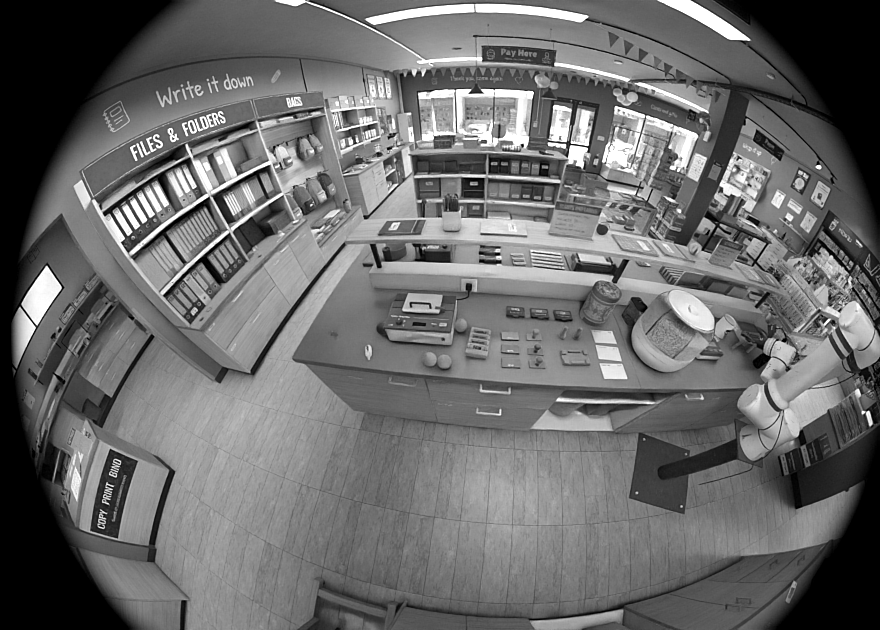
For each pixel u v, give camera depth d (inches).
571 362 37.21
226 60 37.28
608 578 36.33
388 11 46.77
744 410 25.37
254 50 44.31
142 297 42.20
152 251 38.65
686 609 17.48
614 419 57.66
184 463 53.14
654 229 135.97
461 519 50.06
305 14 33.35
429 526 49.13
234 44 31.89
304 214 110.06
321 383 76.07
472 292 50.12
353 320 46.32
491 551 44.71
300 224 93.09
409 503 52.80
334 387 51.63
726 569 24.31
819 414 41.26
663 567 34.22
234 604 27.98
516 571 41.09
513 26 65.41
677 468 44.19
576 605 33.35
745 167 121.24
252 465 56.74
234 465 55.95
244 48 38.57
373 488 55.12
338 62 98.97
